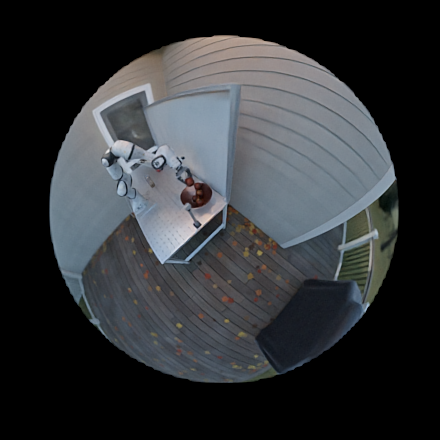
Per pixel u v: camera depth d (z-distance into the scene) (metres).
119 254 1.312
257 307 1.057
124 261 1.266
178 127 0.713
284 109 0.417
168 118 0.703
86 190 0.734
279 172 0.809
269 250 1.507
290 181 0.780
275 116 0.494
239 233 1.654
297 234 1.093
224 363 0.452
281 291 1.158
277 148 0.670
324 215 0.674
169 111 0.614
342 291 0.434
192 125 0.594
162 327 0.785
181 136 0.788
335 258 1.307
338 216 0.554
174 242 0.784
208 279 1.286
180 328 0.831
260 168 0.931
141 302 0.955
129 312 0.781
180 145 0.917
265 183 1.011
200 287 1.219
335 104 0.160
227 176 0.707
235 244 1.558
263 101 0.455
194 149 0.797
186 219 0.893
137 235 1.549
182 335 0.761
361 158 0.222
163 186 1.096
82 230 0.814
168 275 1.269
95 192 0.908
